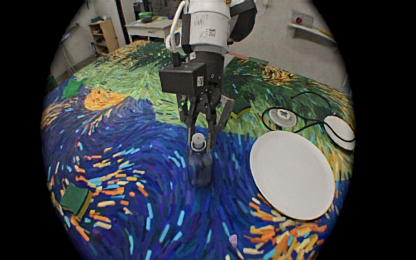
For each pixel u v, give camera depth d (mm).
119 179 415
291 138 473
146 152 476
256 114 575
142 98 682
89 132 549
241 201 363
